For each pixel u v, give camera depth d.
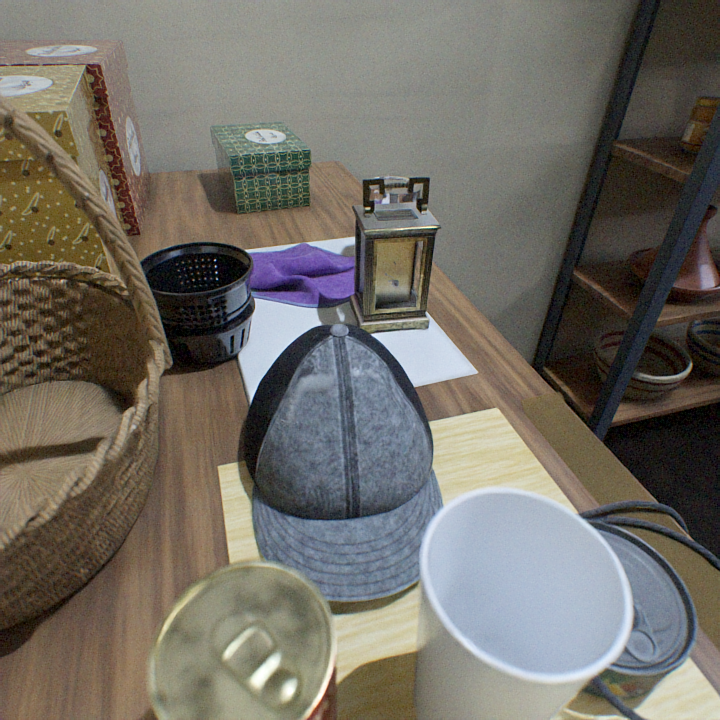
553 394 0.538
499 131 1.308
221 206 0.931
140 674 0.315
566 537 0.250
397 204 0.593
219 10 0.987
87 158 0.550
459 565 0.282
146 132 1.070
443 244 1.459
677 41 1.311
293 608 0.241
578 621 0.250
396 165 1.278
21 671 0.315
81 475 0.290
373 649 0.330
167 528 0.397
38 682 0.310
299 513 0.392
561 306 1.665
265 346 0.590
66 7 0.917
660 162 1.235
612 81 1.322
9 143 0.461
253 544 0.387
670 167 1.208
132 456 0.349
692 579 0.376
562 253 1.615
